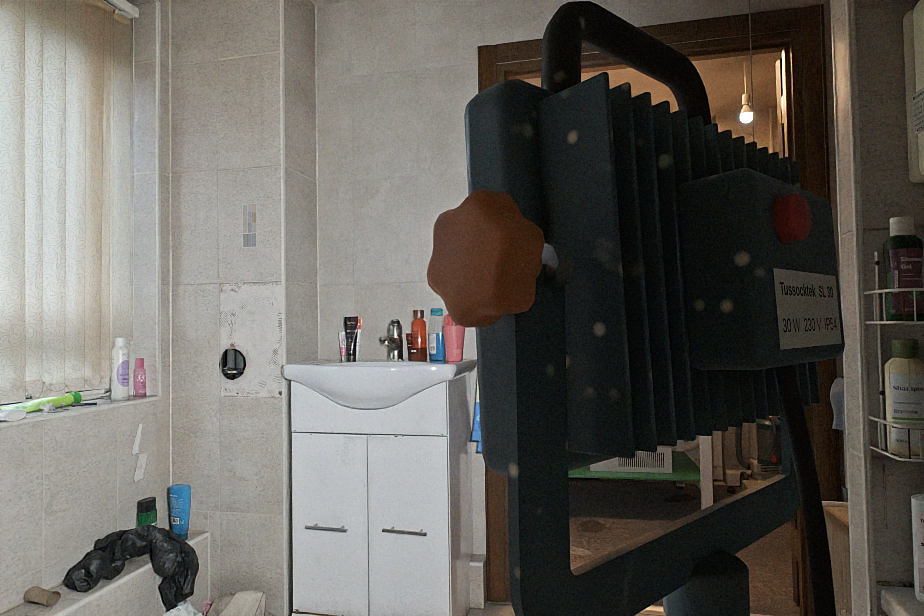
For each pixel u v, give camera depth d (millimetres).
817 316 209
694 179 217
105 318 2024
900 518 1069
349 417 1930
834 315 221
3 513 1578
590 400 179
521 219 149
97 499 1877
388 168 2332
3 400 1682
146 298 2176
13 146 1718
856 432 1116
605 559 189
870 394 1085
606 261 175
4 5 1709
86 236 1970
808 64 1995
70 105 1918
